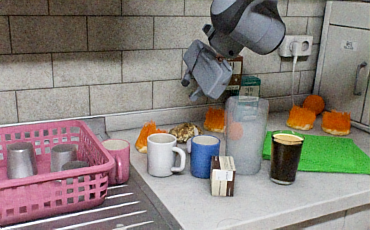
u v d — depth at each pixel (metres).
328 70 1.453
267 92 1.482
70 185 0.783
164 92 1.296
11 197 0.737
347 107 1.393
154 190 0.905
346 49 1.371
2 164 0.981
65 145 0.943
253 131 1.300
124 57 1.202
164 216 0.805
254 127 1.337
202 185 0.936
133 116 1.263
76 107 1.184
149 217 0.805
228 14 0.826
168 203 0.854
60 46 1.112
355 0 1.534
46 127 1.014
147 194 0.886
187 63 1.082
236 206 0.853
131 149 1.120
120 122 1.249
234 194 0.902
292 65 1.495
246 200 0.879
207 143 1.006
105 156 0.845
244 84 1.339
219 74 0.955
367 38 1.291
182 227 0.776
